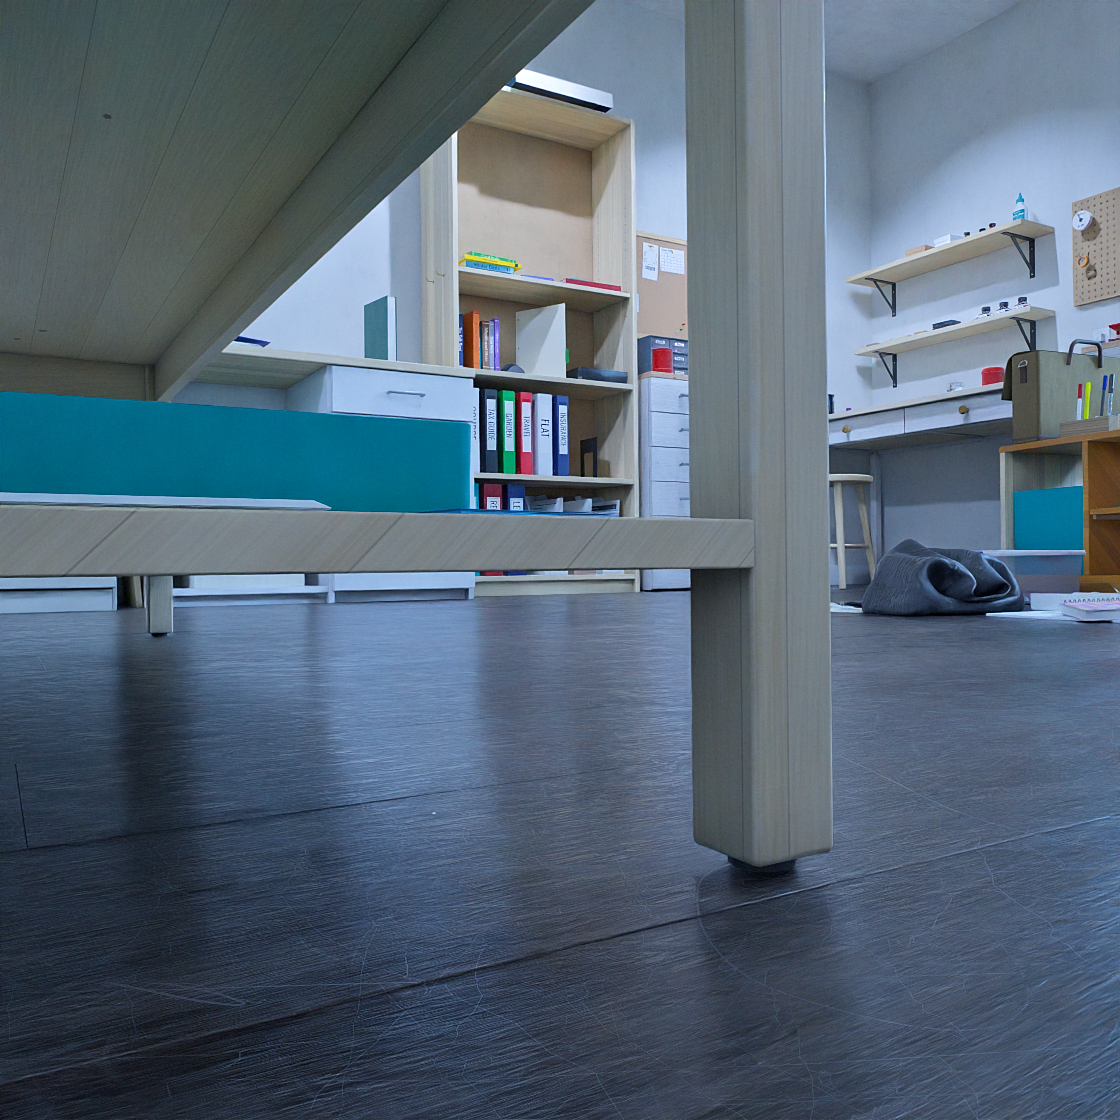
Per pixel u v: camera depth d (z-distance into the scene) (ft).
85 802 1.458
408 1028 0.739
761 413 1.057
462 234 12.023
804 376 1.090
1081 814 1.335
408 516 0.851
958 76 14.331
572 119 12.064
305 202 2.650
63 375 4.863
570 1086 0.654
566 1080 0.662
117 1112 0.629
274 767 1.701
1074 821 1.300
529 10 1.556
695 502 1.137
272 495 1.504
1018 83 13.501
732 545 1.035
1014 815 1.333
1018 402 9.437
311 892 1.047
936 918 0.955
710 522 1.021
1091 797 1.430
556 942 0.902
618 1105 0.631
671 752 1.802
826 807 1.102
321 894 1.040
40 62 2.035
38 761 1.774
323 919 0.967
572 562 0.935
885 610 6.401
